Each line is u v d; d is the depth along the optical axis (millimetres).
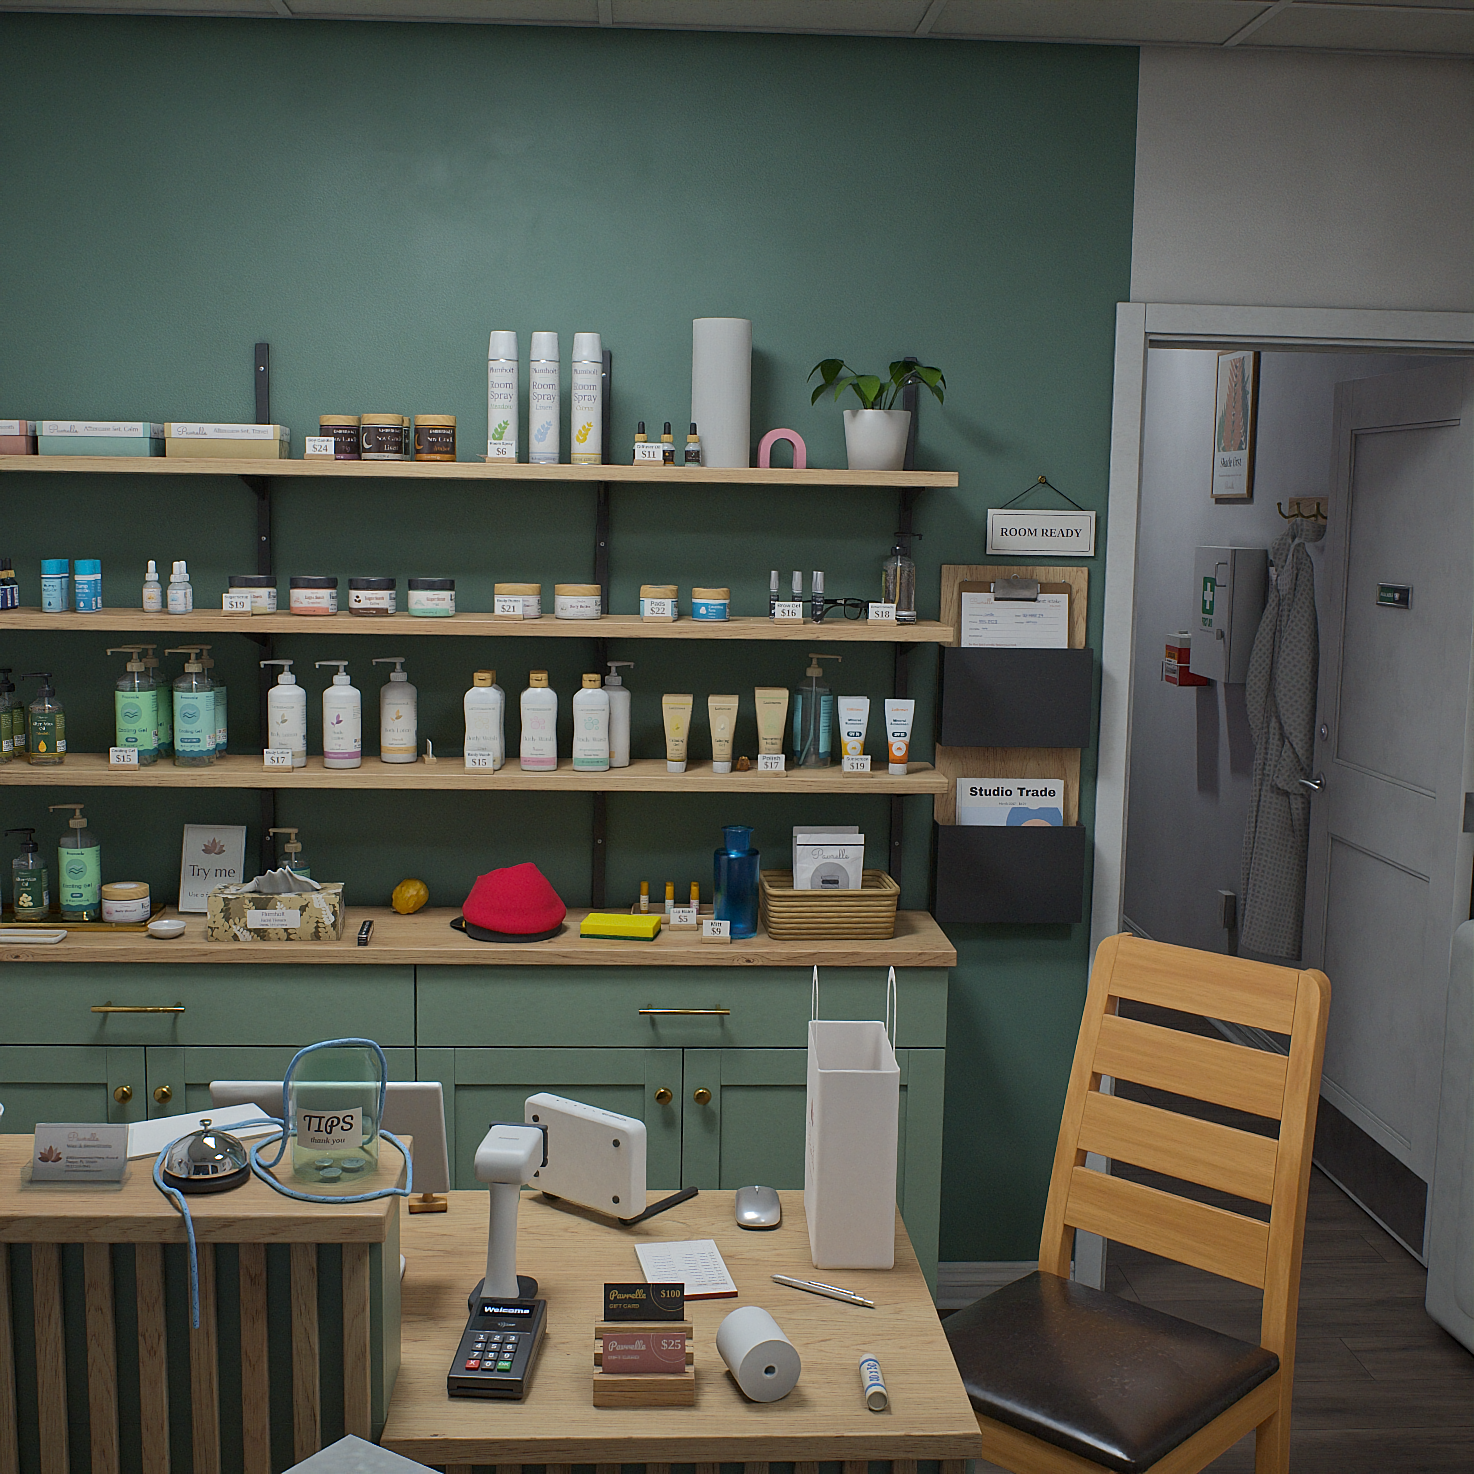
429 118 3418
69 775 3283
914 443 3545
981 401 3542
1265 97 3497
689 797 3610
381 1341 1757
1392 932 4176
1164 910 6535
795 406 3524
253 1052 3290
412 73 3406
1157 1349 2549
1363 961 4335
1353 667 4411
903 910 3647
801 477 3287
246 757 3495
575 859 3613
